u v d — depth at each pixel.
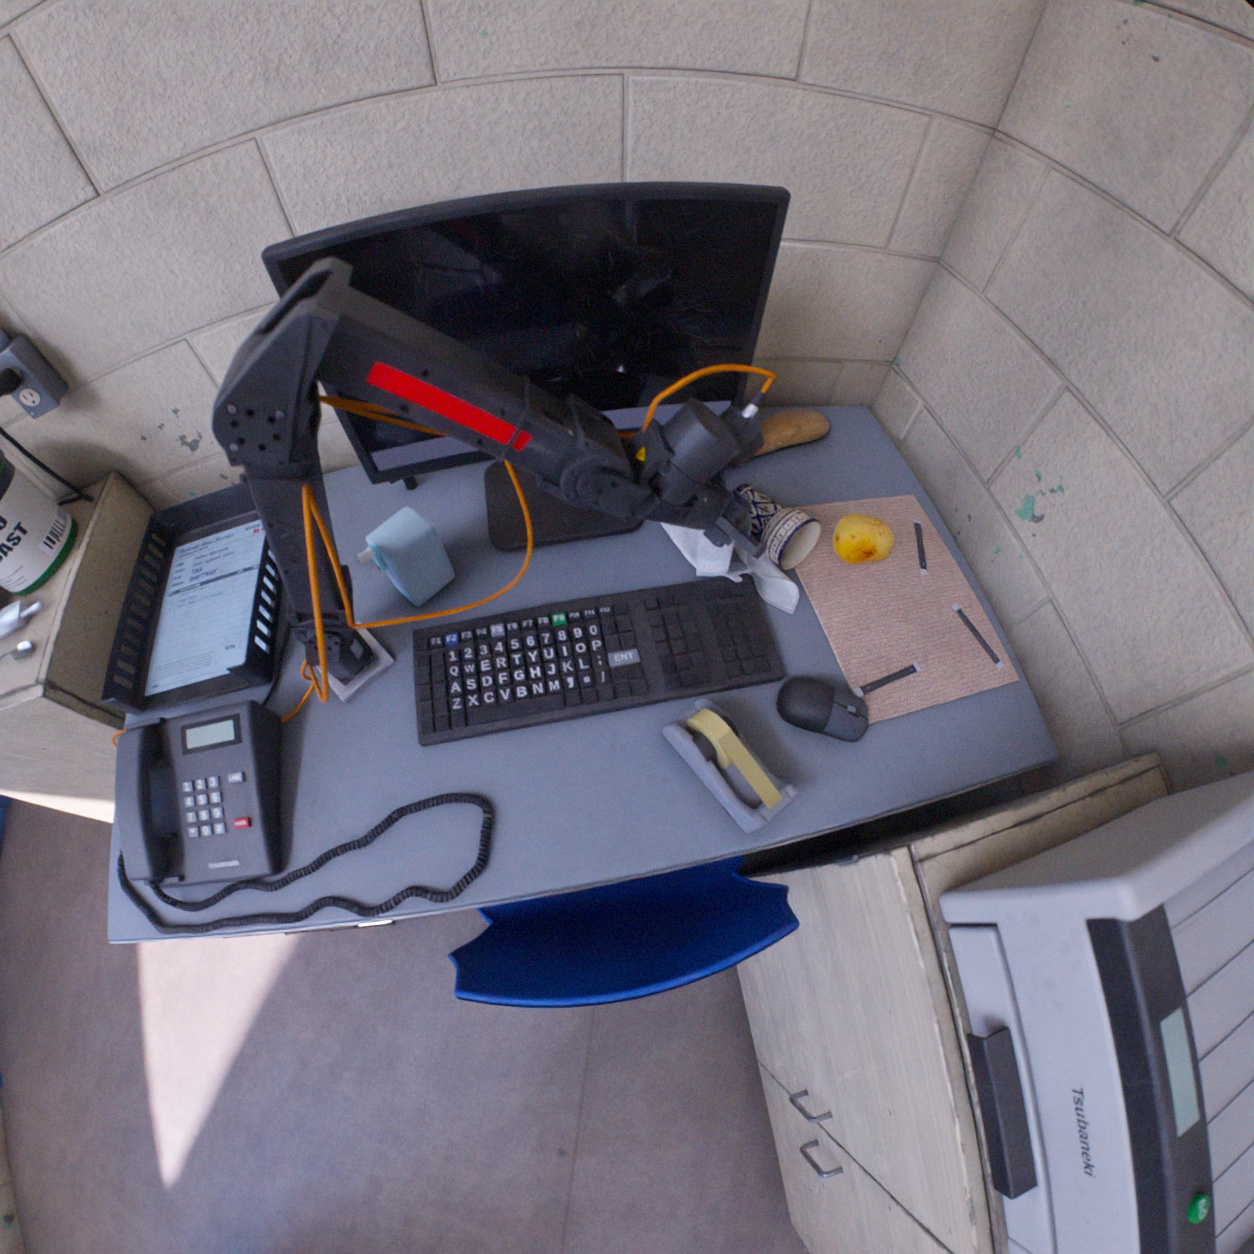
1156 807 0.356
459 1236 0.876
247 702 0.504
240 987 1.076
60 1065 0.928
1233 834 0.209
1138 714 0.464
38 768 0.619
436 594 0.636
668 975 0.444
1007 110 0.338
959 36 0.272
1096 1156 0.198
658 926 0.649
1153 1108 0.167
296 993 1.082
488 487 0.688
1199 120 0.168
